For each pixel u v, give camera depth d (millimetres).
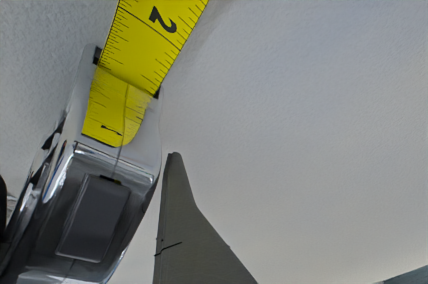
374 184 146
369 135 123
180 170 83
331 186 145
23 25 85
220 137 116
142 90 92
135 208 75
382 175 142
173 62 86
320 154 129
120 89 85
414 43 96
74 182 67
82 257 72
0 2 83
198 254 60
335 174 139
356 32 91
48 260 74
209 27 86
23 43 88
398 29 92
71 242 69
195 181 133
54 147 73
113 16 83
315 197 150
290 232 171
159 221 67
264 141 120
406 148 131
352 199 153
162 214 69
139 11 77
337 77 102
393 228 169
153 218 151
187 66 94
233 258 61
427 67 103
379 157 133
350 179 142
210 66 94
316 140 122
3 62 92
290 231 170
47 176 67
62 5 82
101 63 85
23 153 114
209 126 112
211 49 90
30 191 79
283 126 115
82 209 68
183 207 71
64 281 80
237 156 124
